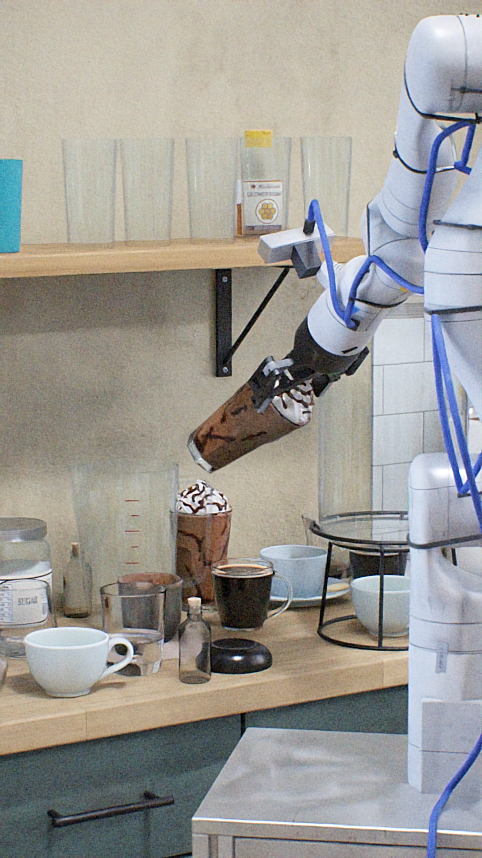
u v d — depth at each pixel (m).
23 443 2.913
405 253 2.255
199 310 3.036
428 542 2.059
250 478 3.117
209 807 2.058
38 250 2.736
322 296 2.400
